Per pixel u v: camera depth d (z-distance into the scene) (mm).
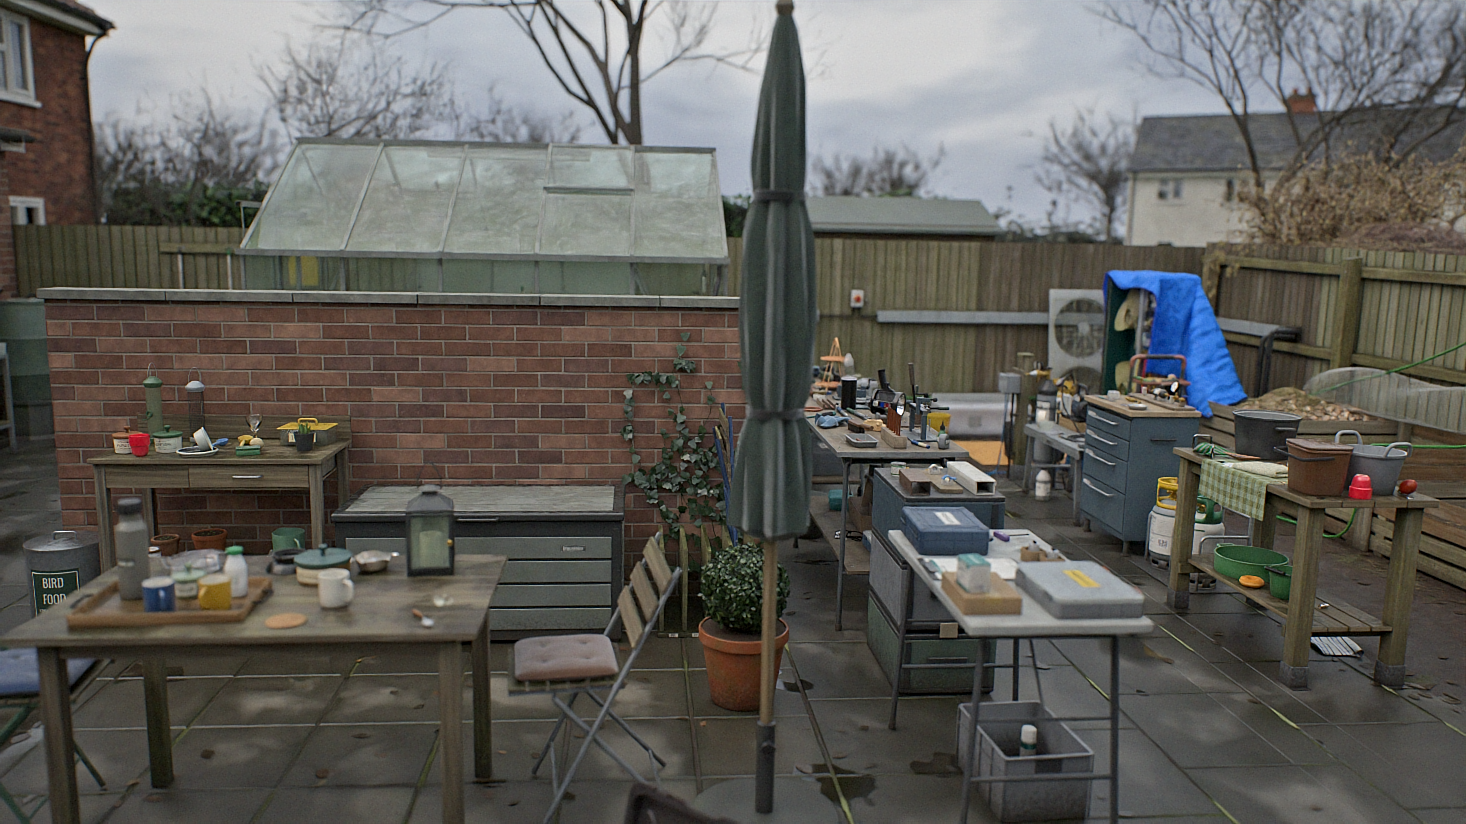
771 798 3208
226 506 5115
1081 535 6653
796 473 2986
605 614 4708
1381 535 6288
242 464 4557
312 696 4142
